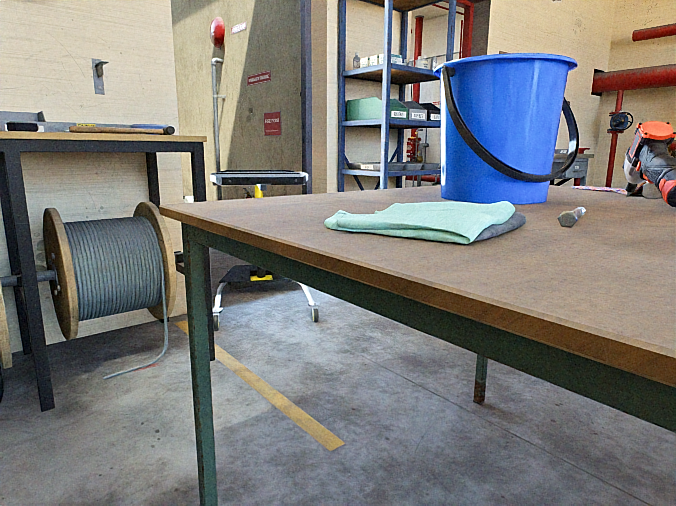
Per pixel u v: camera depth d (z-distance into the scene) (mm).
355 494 1179
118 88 2078
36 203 1951
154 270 1800
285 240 510
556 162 4071
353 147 3025
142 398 1627
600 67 5136
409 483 1219
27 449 1348
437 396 1651
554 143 880
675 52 4750
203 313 864
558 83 834
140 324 2313
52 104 1929
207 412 906
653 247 482
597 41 4984
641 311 288
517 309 296
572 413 1549
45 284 2024
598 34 4972
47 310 2046
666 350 234
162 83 2195
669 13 4747
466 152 878
